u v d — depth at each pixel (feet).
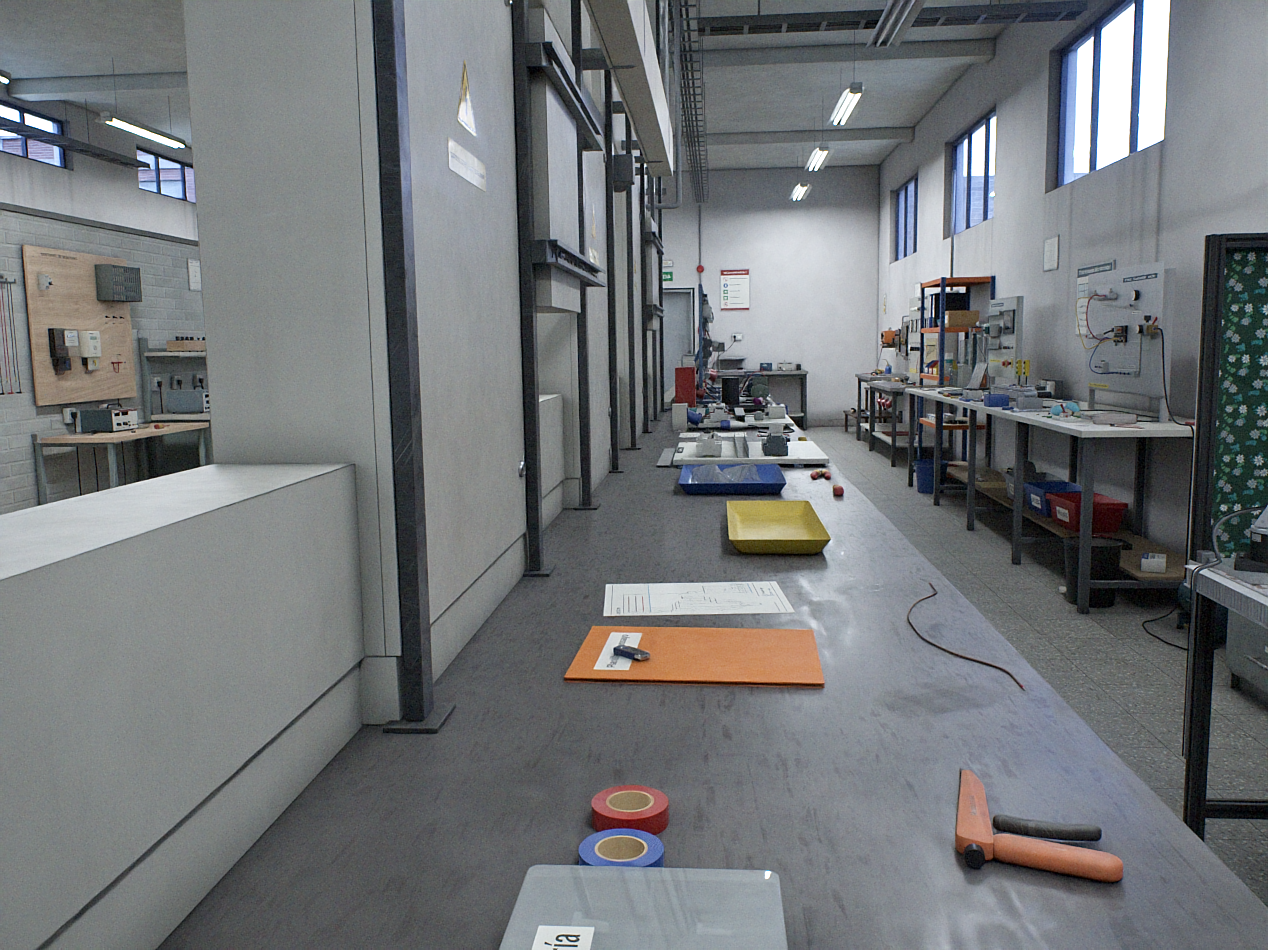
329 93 3.483
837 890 2.574
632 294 13.332
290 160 3.522
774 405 17.263
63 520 2.478
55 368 19.708
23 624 1.891
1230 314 7.297
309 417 3.629
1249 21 15.062
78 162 34.661
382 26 3.441
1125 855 2.723
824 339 50.077
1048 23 24.117
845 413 47.488
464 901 2.553
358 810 3.067
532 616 5.239
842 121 30.568
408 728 3.674
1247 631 11.640
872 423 38.775
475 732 3.673
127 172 37.547
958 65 31.456
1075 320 22.315
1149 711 11.459
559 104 6.500
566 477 8.642
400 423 3.605
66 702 2.014
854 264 49.518
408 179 3.587
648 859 2.620
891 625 4.959
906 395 42.468
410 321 3.599
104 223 21.486
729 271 50.034
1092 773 3.238
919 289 39.504
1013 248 27.072
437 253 4.234
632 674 4.221
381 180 3.530
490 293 5.225
